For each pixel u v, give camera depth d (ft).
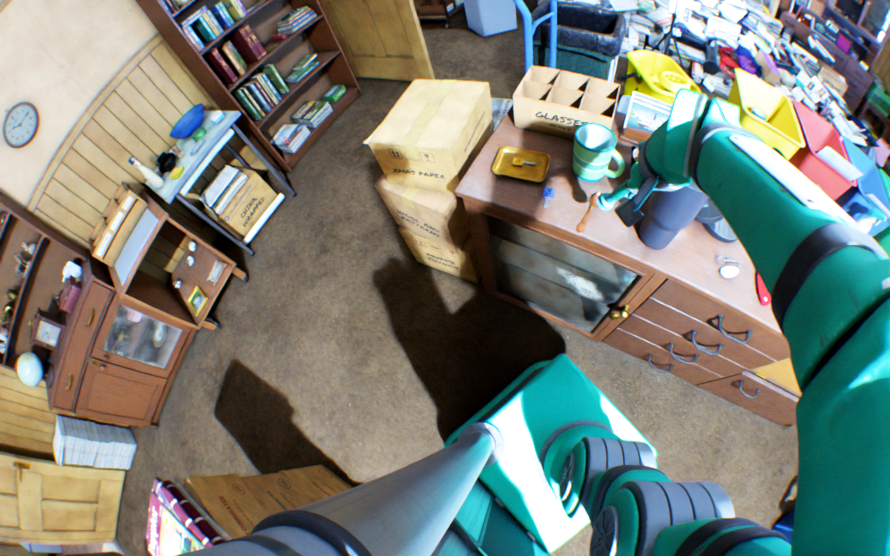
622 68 6.270
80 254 3.218
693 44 5.598
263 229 6.260
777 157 0.404
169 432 4.880
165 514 1.462
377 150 2.966
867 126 3.508
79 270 3.266
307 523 0.241
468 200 2.444
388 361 4.636
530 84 2.297
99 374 3.474
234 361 5.173
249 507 2.168
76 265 3.211
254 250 6.086
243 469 4.345
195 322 4.911
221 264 5.222
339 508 0.295
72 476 3.068
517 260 3.553
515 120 2.448
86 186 3.203
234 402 4.857
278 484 2.914
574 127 2.216
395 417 4.303
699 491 0.558
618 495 0.681
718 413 3.337
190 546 1.345
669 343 2.691
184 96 4.317
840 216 0.238
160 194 3.893
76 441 3.250
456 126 2.743
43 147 2.060
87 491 3.422
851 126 3.201
